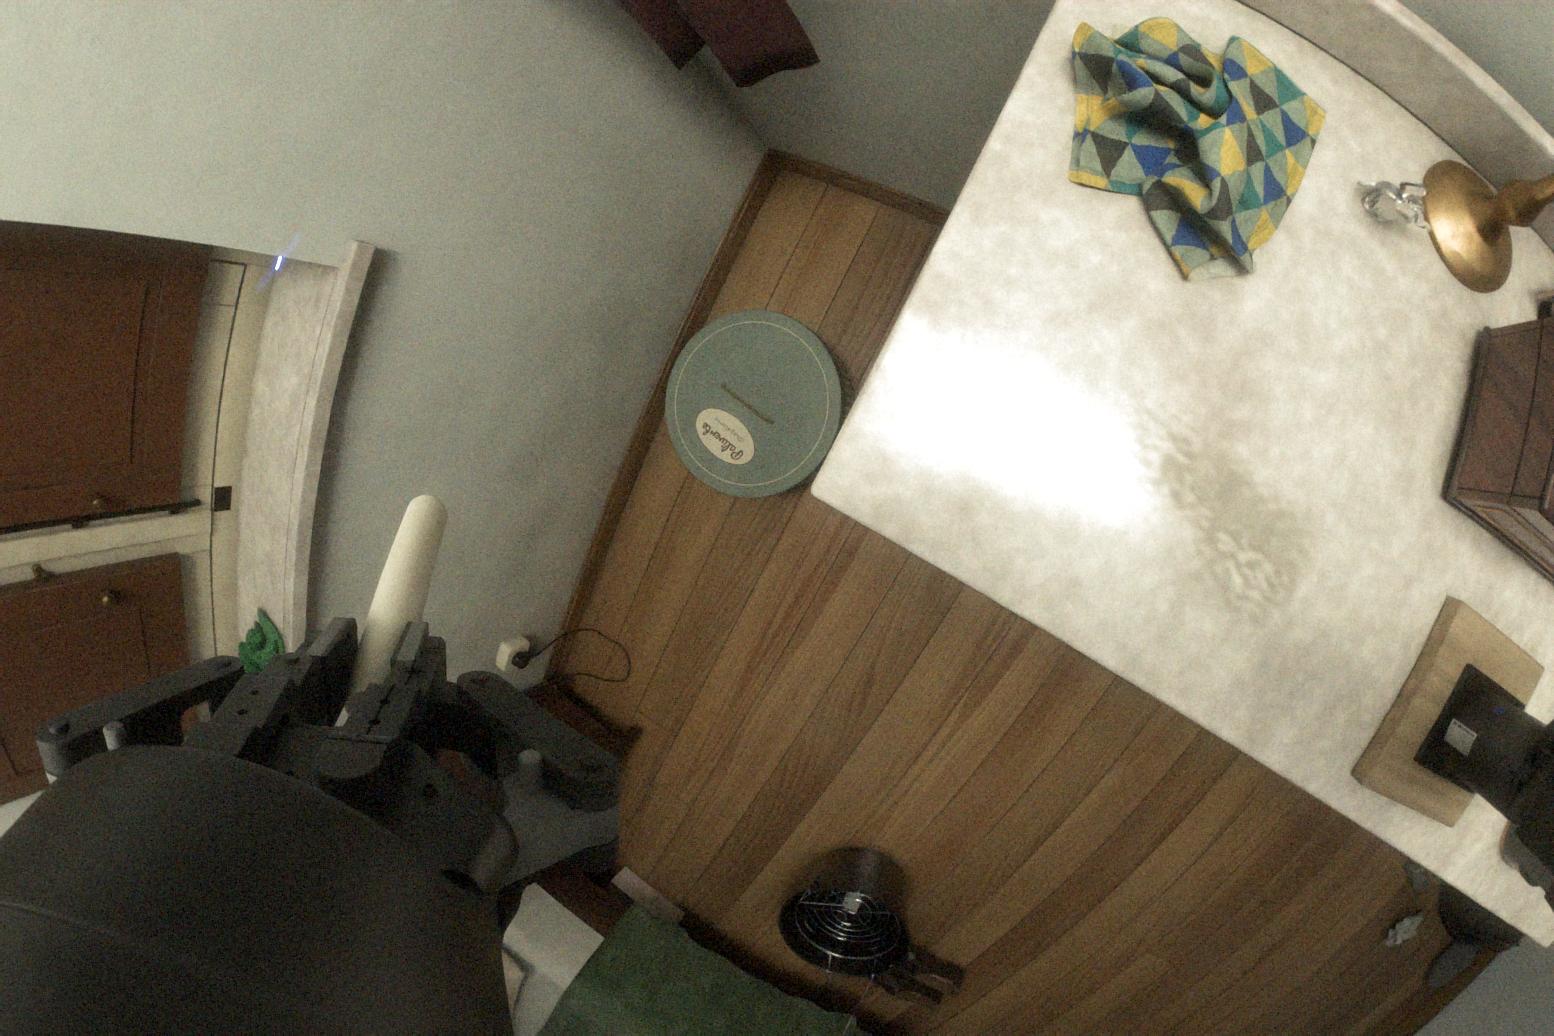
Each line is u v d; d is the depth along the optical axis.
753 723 1.445
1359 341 0.222
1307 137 0.209
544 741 0.106
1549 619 0.163
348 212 0.483
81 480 0.392
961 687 1.247
